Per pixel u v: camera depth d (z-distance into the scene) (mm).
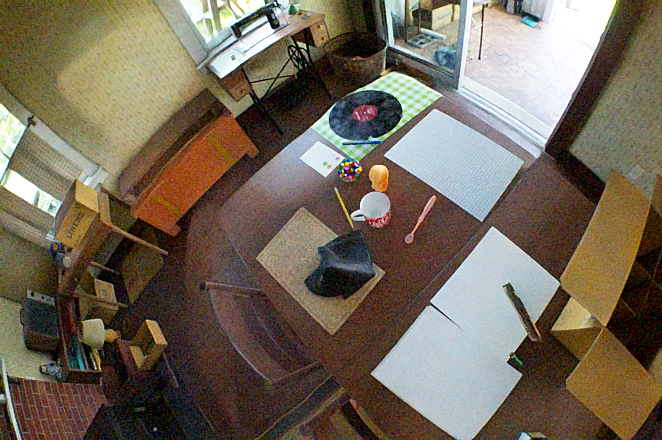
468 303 693
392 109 970
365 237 799
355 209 837
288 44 1858
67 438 576
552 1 2061
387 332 695
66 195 1003
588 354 390
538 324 643
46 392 641
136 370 1364
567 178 1590
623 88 869
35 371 729
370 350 683
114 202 1537
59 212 962
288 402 1322
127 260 1813
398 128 934
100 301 1383
